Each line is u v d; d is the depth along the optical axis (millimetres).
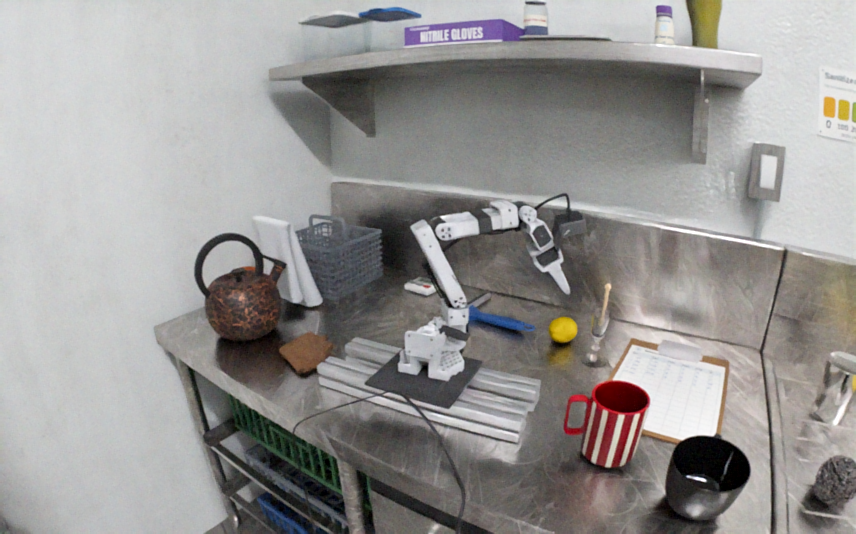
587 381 792
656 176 937
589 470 575
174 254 1051
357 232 1320
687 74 691
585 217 1009
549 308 1099
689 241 885
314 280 1168
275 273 996
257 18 1101
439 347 732
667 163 915
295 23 1214
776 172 739
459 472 589
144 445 1021
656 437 621
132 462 988
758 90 750
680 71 666
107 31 770
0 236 664
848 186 679
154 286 1014
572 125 1016
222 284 925
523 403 715
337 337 968
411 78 1218
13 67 612
